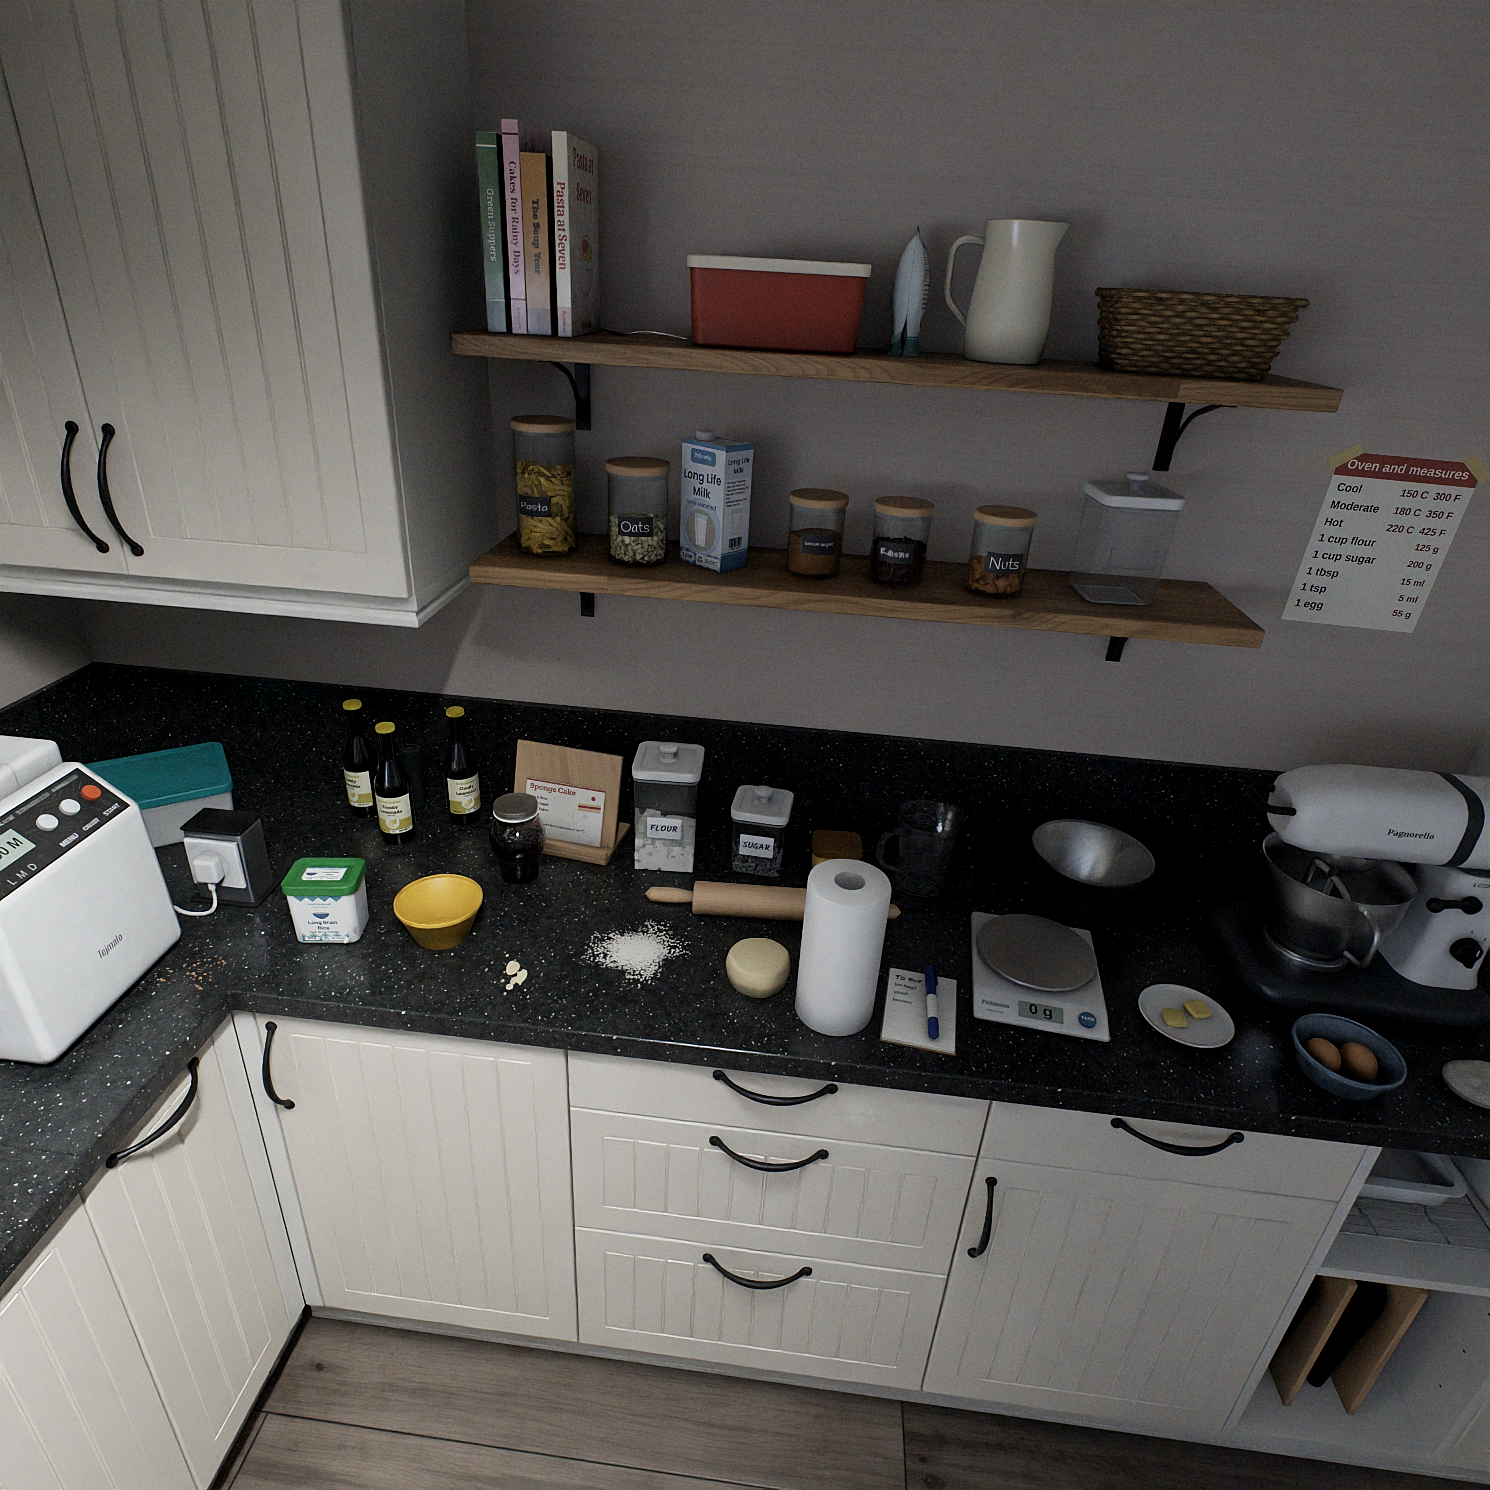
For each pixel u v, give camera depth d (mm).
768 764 1744
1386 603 1509
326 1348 1756
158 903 1326
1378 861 1437
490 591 1665
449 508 1393
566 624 1678
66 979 1170
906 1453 1649
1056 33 1229
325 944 1411
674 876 1617
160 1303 1260
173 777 1639
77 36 1027
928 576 1468
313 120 1037
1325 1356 1614
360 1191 1513
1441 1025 1379
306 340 1143
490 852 1654
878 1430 1680
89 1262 1118
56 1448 1093
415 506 1277
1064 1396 1557
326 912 1381
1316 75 1220
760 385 1462
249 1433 1624
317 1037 1366
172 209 1093
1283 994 1374
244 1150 1429
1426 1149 1210
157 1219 1237
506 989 1345
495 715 1759
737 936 1480
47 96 1054
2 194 1106
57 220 1112
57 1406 1088
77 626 1770
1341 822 1296
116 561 1304
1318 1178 1279
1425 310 1324
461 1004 1313
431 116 1215
